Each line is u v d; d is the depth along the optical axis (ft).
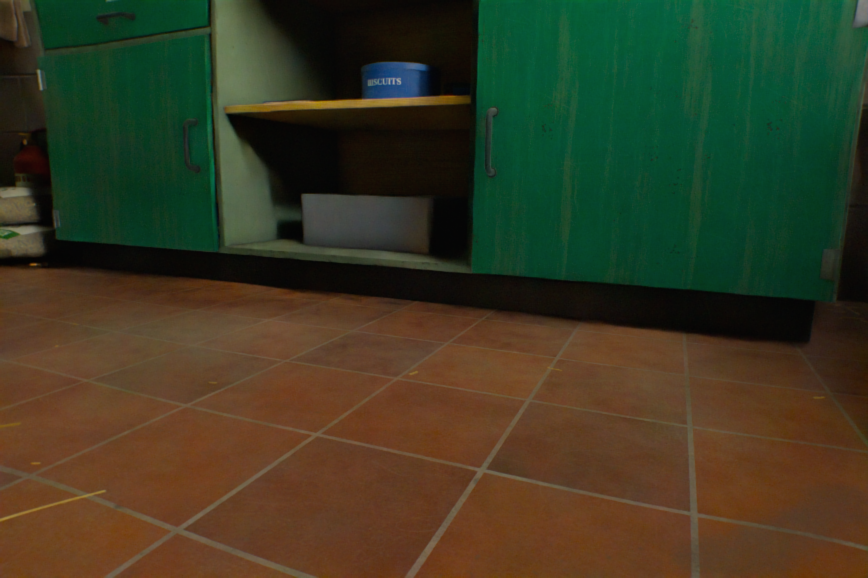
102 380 2.555
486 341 3.326
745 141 3.168
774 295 3.244
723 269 3.326
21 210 5.883
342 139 6.219
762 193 3.180
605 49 3.364
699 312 3.658
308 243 4.992
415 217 4.556
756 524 1.545
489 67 3.642
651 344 3.340
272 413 2.253
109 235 5.249
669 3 3.189
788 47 3.003
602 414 2.305
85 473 1.733
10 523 1.483
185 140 4.529
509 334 3.492
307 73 5.652
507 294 4.129
